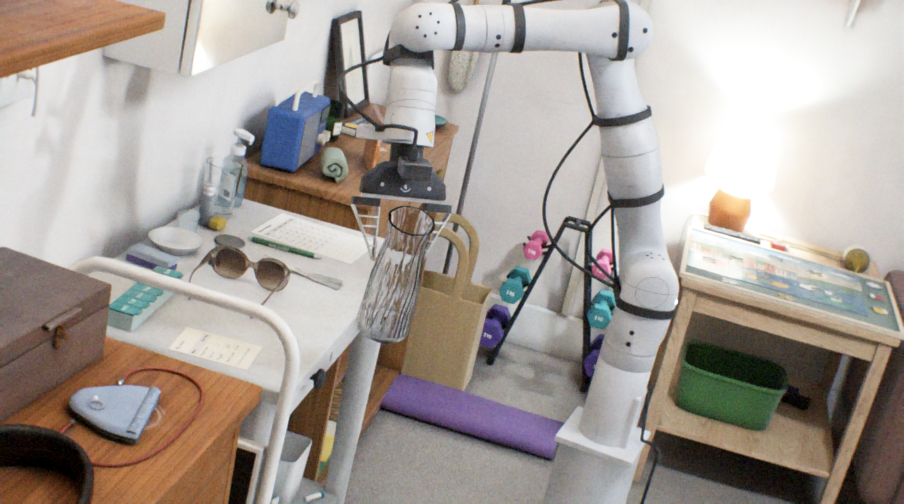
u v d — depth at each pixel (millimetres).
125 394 1482
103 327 1568
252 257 2285
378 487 3098
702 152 3806
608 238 3954
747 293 3162
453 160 4000
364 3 3340
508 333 3881
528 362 3994
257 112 2745
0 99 1615
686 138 3805
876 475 3179
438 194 1834
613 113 1958
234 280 2169
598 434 2106
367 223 2628
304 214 2640
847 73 3634
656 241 2063
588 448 2093
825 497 3276
